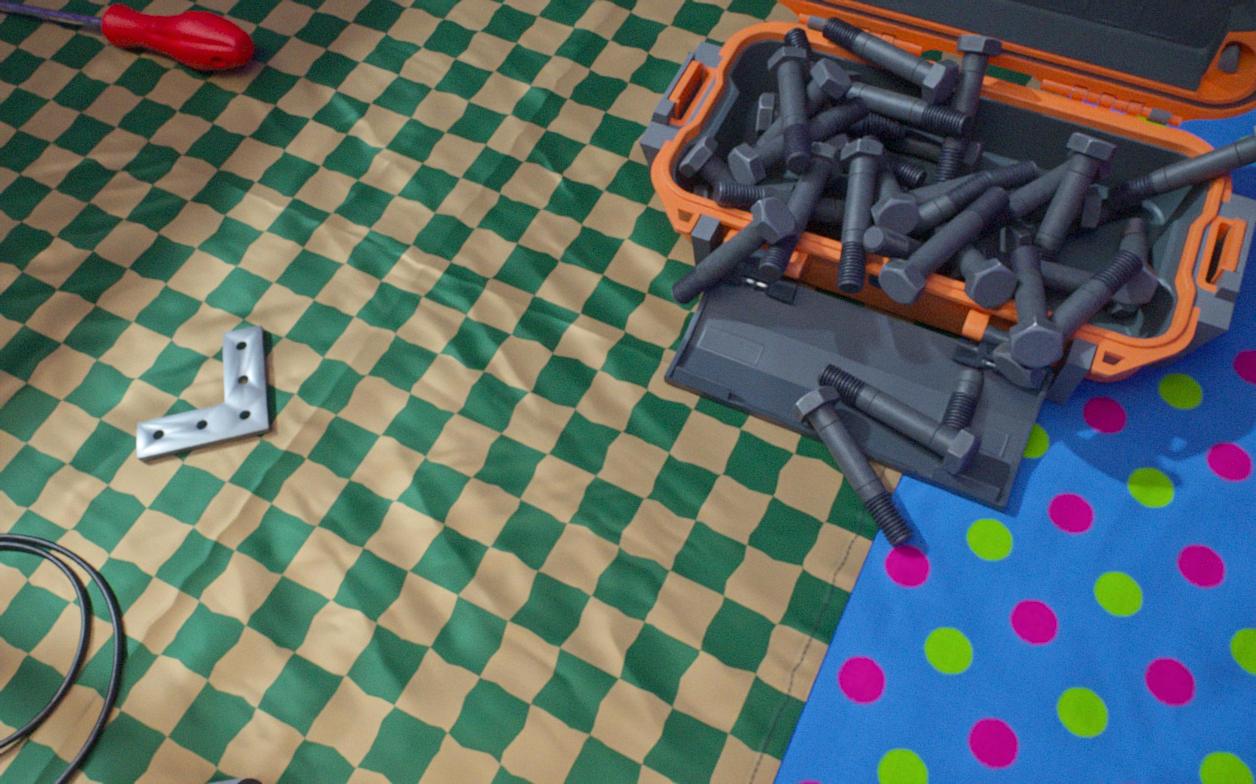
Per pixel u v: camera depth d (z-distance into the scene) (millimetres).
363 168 596
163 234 580
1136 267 459
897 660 441
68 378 535
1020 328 434
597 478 490
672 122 539
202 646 461
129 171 605
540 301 543
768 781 420
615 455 495
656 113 534
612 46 634
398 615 462
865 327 502
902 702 433
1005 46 527
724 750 426
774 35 568
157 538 488
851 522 472
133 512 495
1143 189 515
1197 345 477
